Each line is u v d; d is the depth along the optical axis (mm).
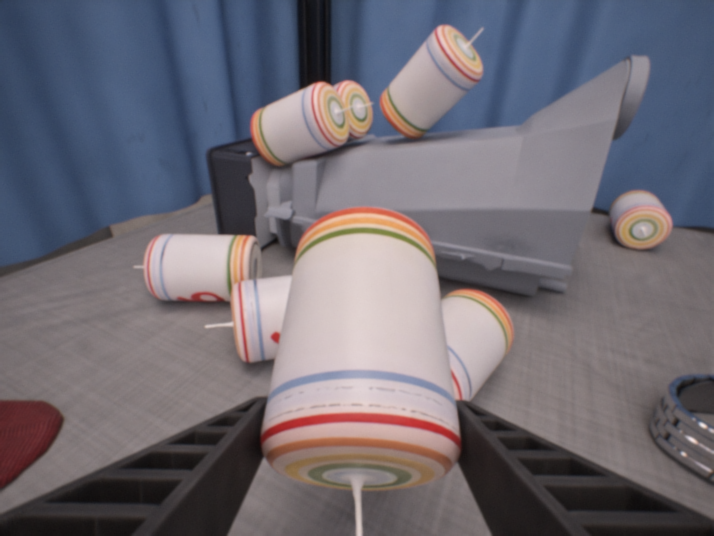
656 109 474
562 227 266
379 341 88
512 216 275
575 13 468
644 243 415
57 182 356
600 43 456
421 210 298
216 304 295
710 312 317
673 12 434
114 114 392
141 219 1210
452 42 275
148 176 435
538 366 249
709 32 422
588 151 252
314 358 88
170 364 235
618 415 216
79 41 350
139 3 374
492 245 290
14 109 314
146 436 190
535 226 273
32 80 323
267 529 155
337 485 101
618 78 246
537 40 489
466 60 278
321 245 115
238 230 366
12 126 314
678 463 190
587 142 252
